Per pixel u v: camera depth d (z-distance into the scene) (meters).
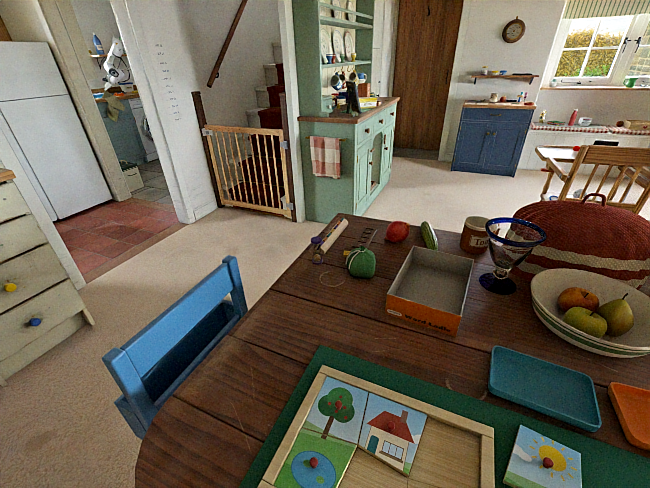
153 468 0.471
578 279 0.729
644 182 1.368
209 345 0.806
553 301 0.724
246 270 2.153
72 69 2.676
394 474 0.446
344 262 0.918
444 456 0.463
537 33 3.172
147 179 3.874
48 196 2.752
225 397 0.566
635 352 0.547
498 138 3.413
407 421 0.501
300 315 0.737
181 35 2.357
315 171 2.432
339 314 0.736
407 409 0.518
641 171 1.448
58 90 2.672
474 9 3.282
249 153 3.169
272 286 0.832
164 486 0.451
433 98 4.257
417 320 0.695
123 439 1.214
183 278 2.096
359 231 1.075
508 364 0.601
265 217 2.854
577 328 0.615
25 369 1.507
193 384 0.590
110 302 1.909
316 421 0.506
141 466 0.474
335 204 2.566
